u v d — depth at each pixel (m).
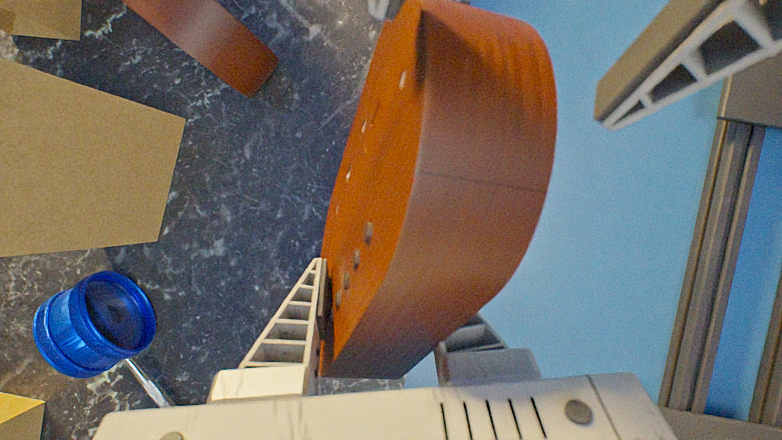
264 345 0.141
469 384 0.112
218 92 0.307
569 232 0.308
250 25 0.304
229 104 0.308
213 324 0.318
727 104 0.274
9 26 0.300
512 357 0.127
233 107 0.308
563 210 0.308
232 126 0.309
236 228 0.313
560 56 0.301
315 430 0.102
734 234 0.285
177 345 0.320
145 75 0.308
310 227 0.311
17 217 0.211
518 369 0.124
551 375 0.315
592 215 0.307
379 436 0.100
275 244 0.313
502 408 0.105
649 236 0.307
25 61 0.310
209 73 0.307
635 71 0.081
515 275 0.311
